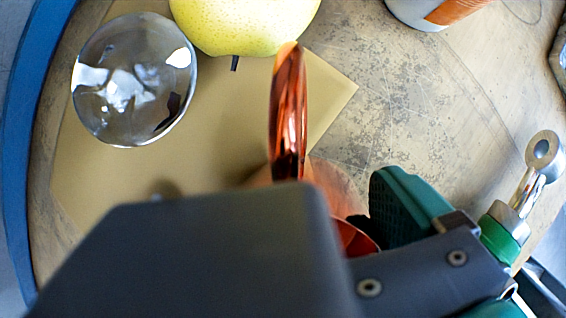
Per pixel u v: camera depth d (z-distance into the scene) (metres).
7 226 0.181
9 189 0.175
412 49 0.151
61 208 0.224
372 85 0.159
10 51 0.118
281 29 0.108
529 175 0.117
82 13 0.173
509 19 0.127
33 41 0.127
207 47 0.114
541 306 0.186
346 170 0.172
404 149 0.164
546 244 0.964
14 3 0.088
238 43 0.109
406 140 0.163
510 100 0.143
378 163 0.168
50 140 0.207
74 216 0.220
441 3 0.092
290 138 0.071
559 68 0.111
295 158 0.074
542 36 0.121
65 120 0.197
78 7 0.172
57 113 0.198
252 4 0.090
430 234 0.057
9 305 0.216
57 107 0.197
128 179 0.195
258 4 0.091
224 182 0.183
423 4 0.103
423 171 0.165
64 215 0.225
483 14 0.133
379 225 0.097
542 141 0.115
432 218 0.058
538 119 0.140
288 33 0.113
